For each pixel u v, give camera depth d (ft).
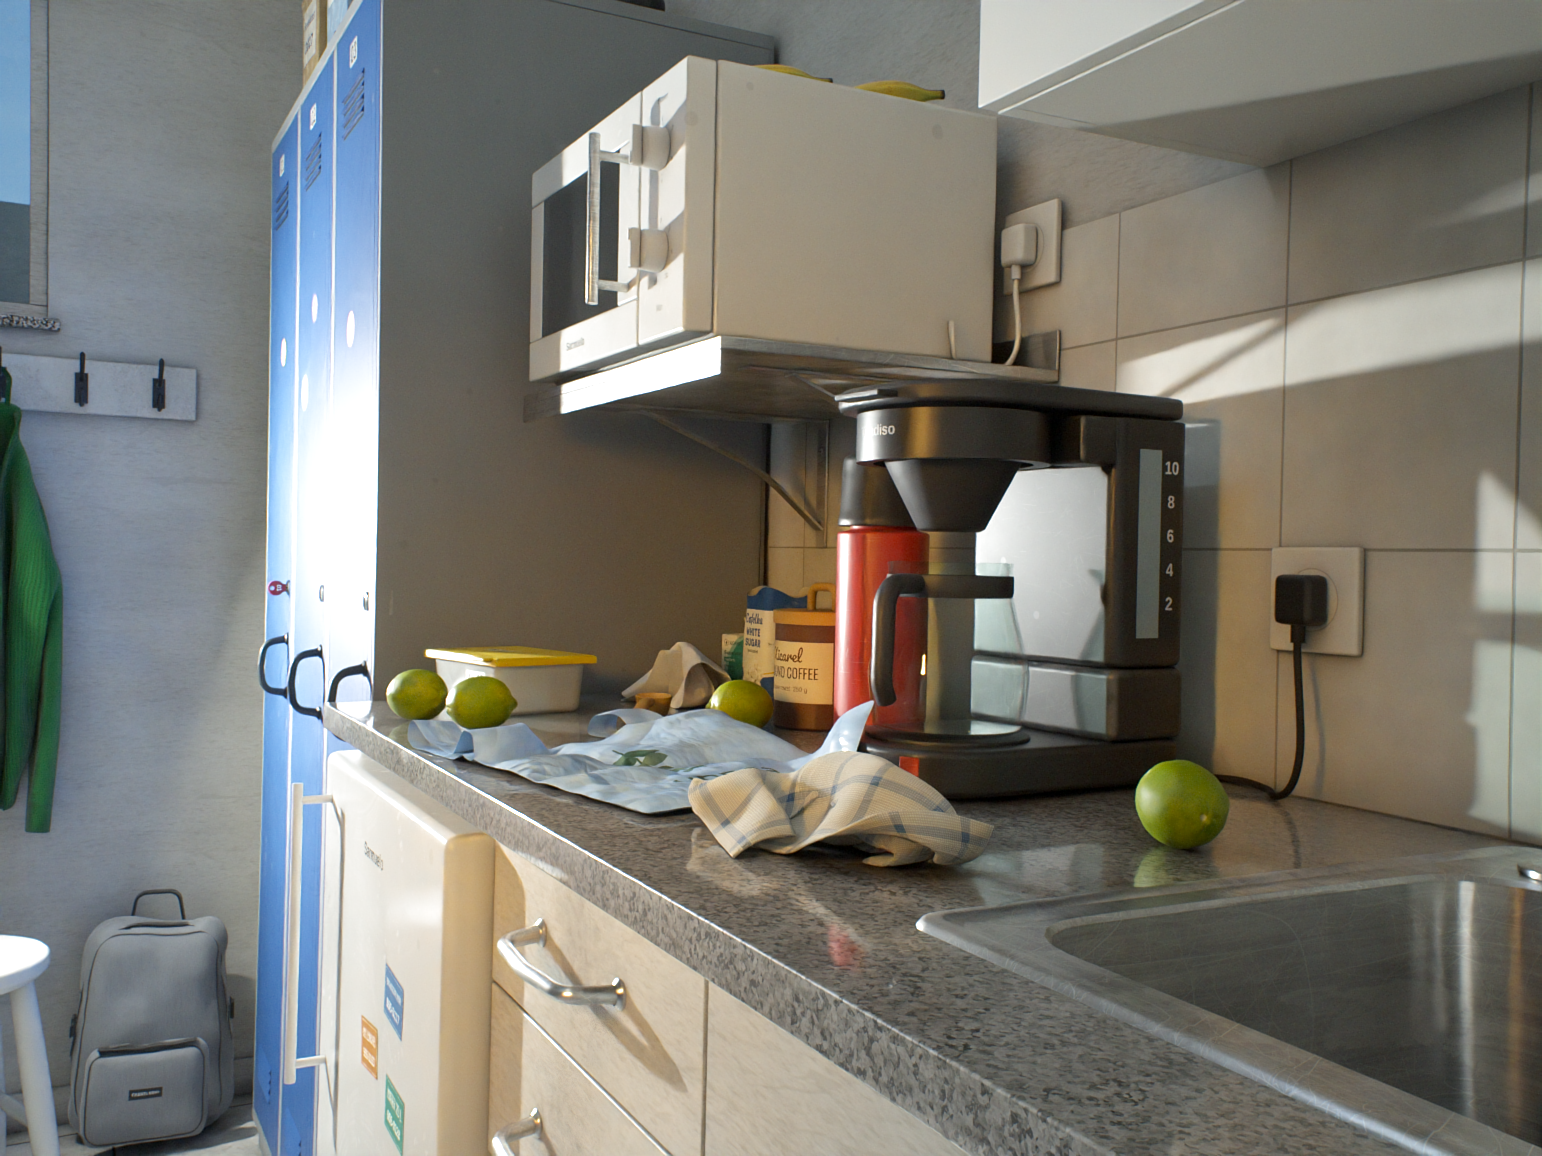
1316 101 3.250
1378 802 3.430
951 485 3.562
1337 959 2.588
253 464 8.978
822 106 4.362
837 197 4.393
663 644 6.122
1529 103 3.122
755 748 3.988
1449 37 2.861
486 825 3.408
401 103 5.551
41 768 8.051
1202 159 4.017
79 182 8.496
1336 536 3.549
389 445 5.546
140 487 8.672
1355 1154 1.433
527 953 3.519
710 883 2.529
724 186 4.206
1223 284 3.901
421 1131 3.912
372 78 5.676
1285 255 3.710
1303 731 3.505
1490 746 3.172
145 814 8.716
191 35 8.779
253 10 8.947
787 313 4.315
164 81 8.709
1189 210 4.022
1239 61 3.001
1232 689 3.847
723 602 6.258
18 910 8.405
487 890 3.798
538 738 4.045
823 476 5.860
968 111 4.634
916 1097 1.725
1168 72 3.070
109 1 8.564
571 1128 3.207
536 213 5.420
